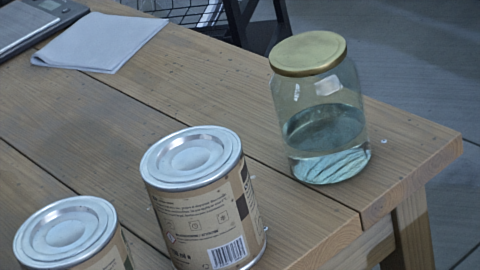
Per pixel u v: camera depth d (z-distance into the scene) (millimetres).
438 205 2267
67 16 1514
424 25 3021
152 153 916
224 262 910
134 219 1039
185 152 916
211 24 3114
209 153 904
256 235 926
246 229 910
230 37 1918
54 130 1246
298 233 955
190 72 1291
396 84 2765
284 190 1021
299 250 933
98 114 1254
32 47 1494
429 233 1121
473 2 3077
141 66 1340
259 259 936
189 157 907
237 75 1254
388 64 2870
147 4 3663
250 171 1065
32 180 1156
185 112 1205
